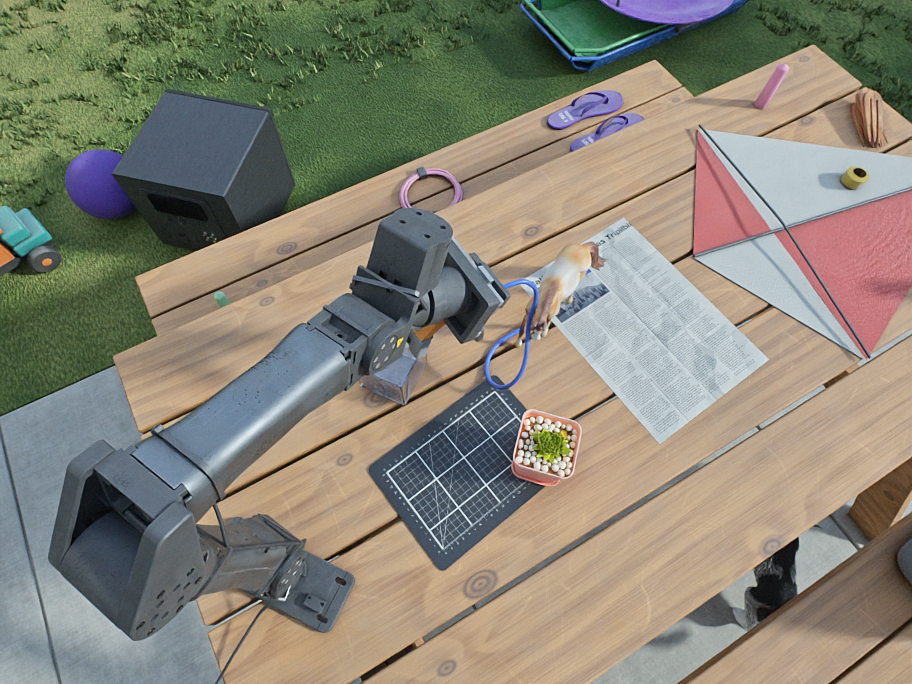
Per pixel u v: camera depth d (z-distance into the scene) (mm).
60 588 1431
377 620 743
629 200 1068
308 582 752
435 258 542
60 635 1385
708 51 2322
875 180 1071
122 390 1660
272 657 724
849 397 885
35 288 1806
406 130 2116
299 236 1371
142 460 386
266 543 562
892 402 882
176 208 1626
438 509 803
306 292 956
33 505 1517
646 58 2300
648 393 884
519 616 747
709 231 1016
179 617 1405
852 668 994
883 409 877
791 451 847
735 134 1119
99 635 1386
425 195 1430
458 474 824
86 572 393
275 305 944
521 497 811
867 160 1093
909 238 1015
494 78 2240
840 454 846
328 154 2061
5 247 1734
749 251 998
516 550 782
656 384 890
